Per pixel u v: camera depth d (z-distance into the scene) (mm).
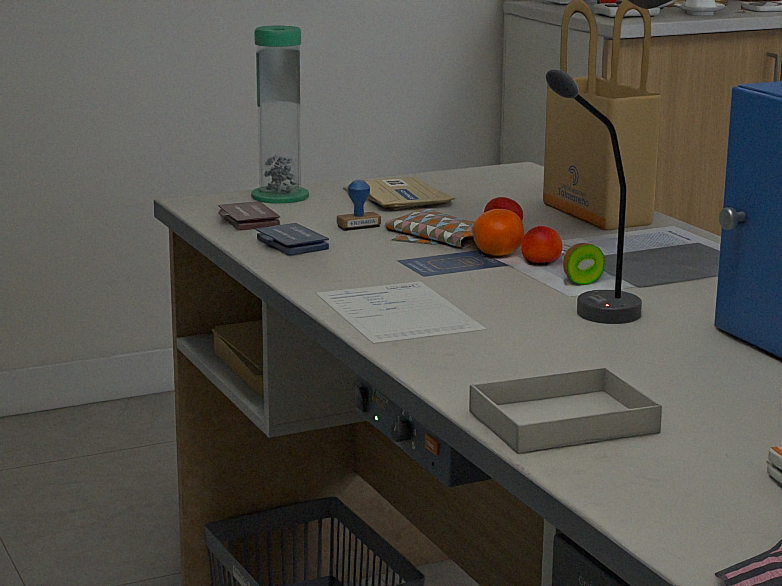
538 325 1873
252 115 3627
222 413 2599
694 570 1270
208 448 2605
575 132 2335
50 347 3566
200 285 2516
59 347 3576
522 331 1851
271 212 2321
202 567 2664
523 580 2210
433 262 2129
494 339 1822
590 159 2309
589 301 1901
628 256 2163
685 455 1497
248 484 2659
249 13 3554
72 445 3397
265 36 2377
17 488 3180
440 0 3758
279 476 2681
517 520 2204
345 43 3680
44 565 2858
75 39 3395
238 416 2614
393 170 3831
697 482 1437
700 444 1524
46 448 3380
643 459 1487
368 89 3740
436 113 3840
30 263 3490
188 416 2572
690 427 1566
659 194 3607
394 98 3777
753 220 1763
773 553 1252
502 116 3901
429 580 2814
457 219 2245
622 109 2251
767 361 1756
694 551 1302
